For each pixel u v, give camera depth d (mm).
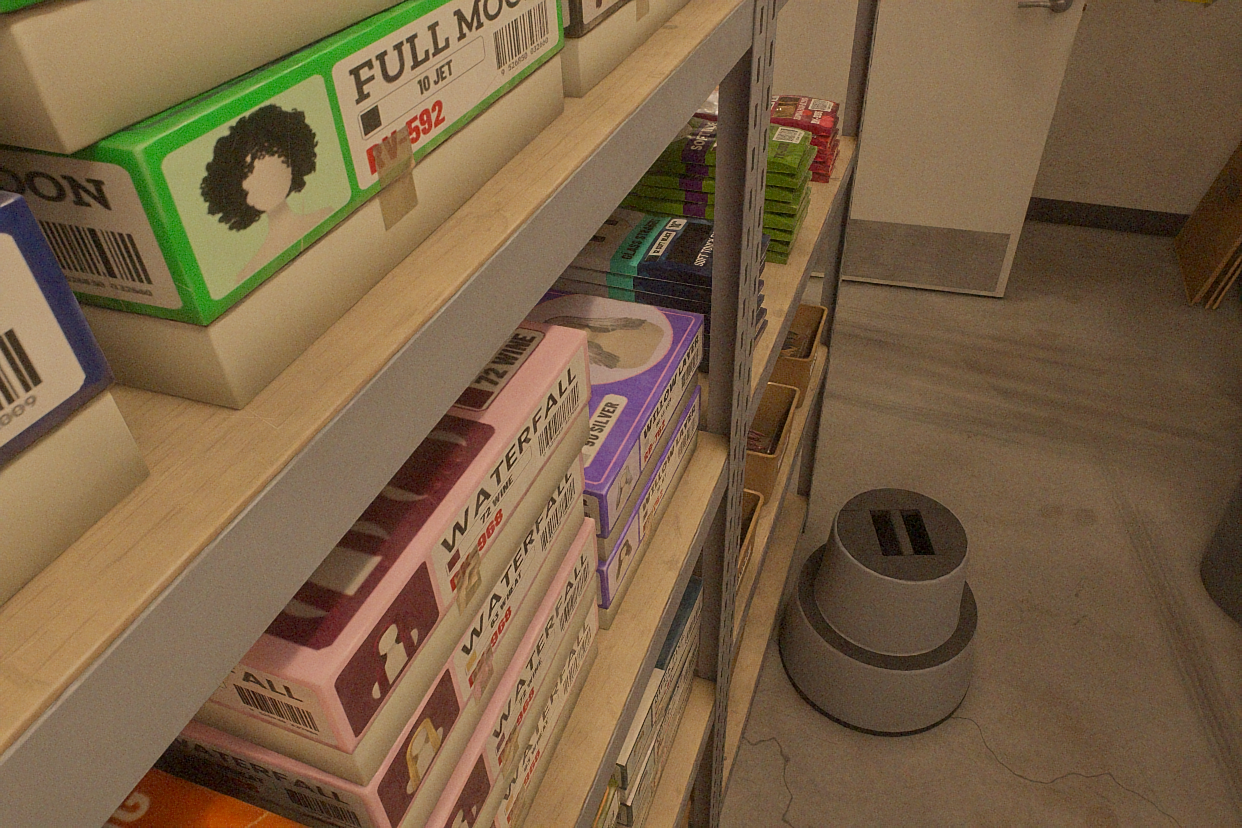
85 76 209
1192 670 1922
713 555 1114
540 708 612
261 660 357
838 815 1695
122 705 209
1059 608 2064
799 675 1879
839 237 1783
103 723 204
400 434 304
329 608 377
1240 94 3088
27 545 213
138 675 212
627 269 1025
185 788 405
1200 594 2083
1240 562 1956
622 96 478
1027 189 2865
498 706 529
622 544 754
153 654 215
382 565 395
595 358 812
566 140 431
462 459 450
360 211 307
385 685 394
